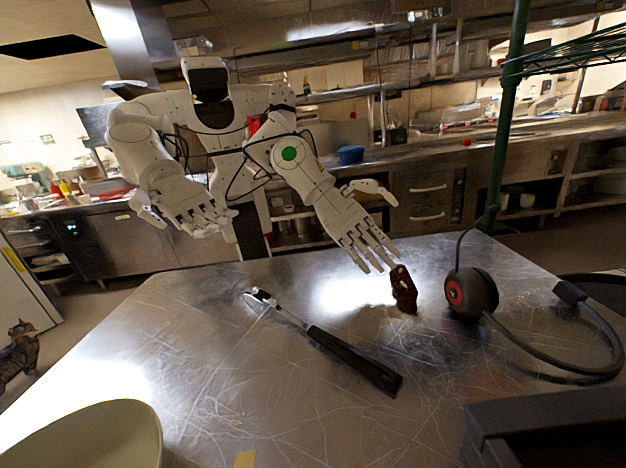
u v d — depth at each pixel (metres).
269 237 2.335
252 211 0.979
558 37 4.519
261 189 0.942
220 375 0.316
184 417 0.274
